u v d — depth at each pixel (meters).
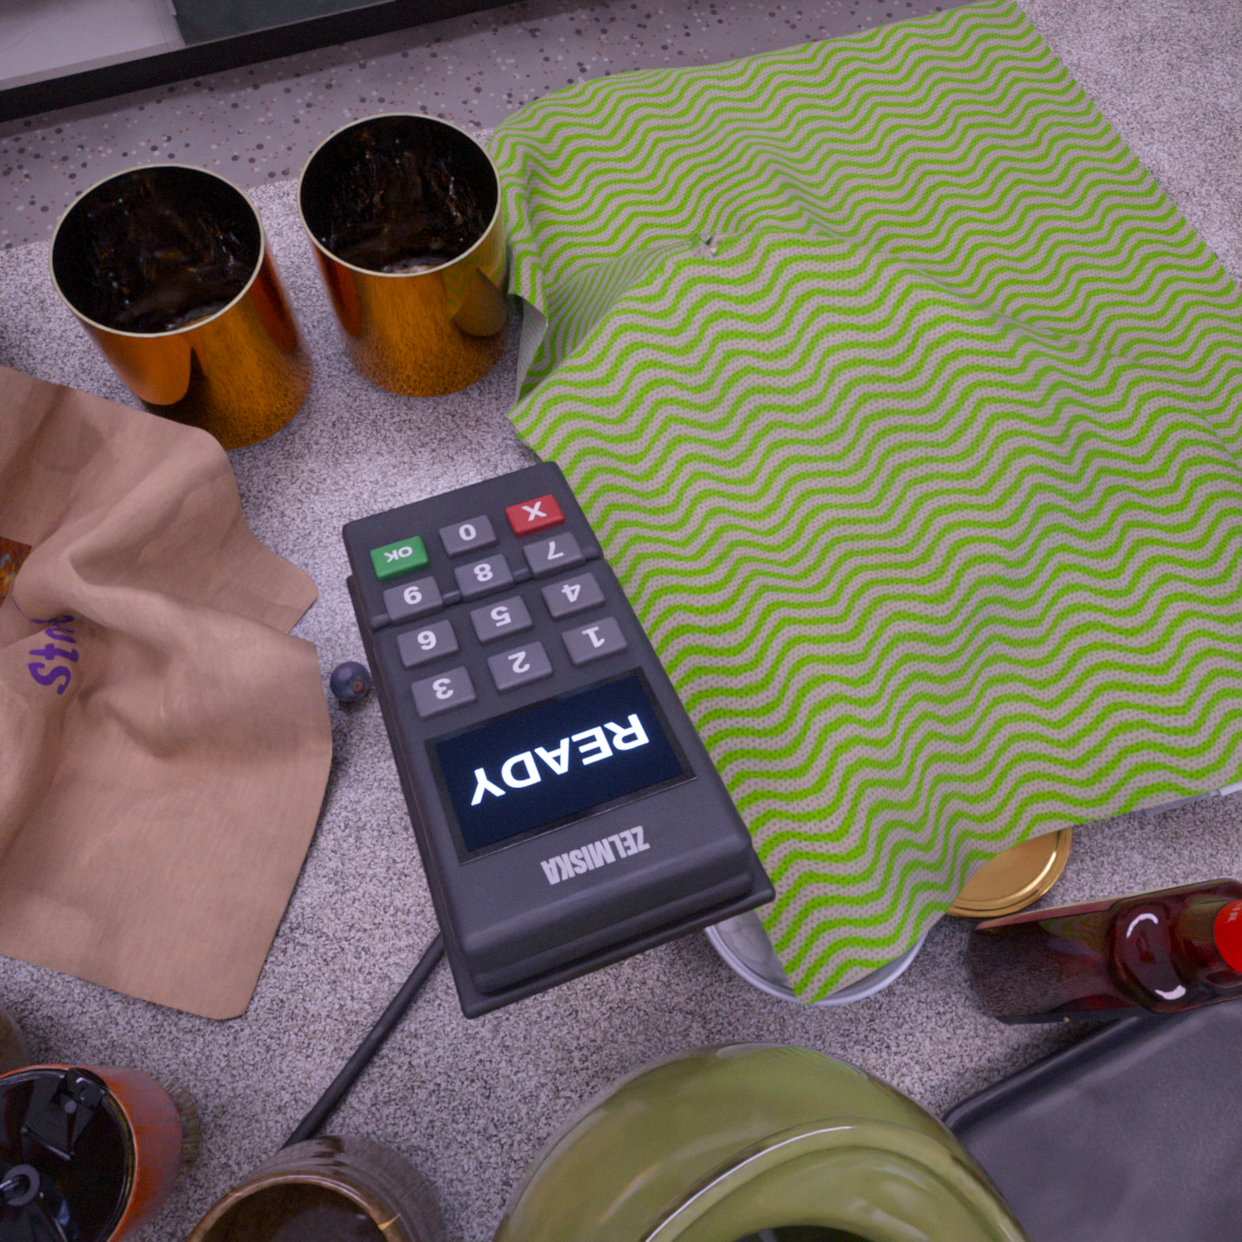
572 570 0.356
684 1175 0.261
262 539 0.477
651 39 1.835
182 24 1.591
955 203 0.558
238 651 0.398
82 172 1.683
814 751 0.384
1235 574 0.433
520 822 0.293
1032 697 0.427
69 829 0.428
